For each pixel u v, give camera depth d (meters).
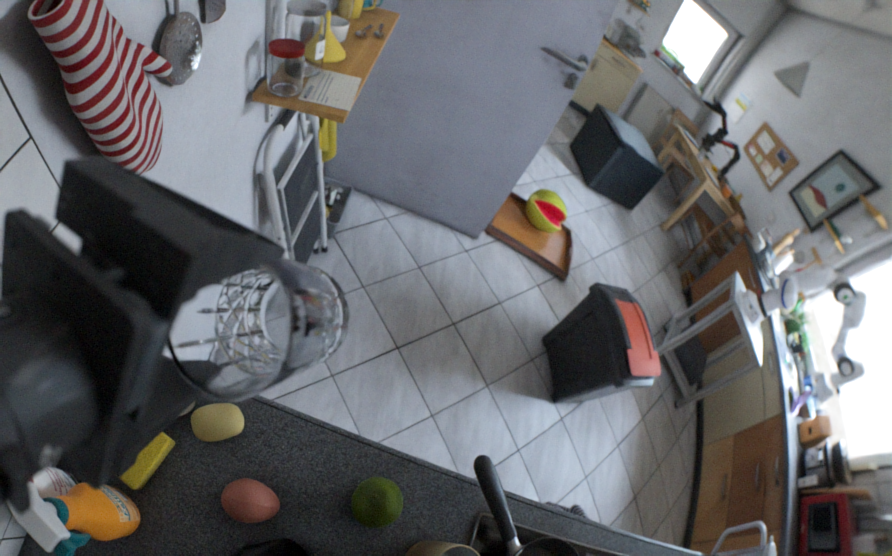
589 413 1.406
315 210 1.343
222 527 0.509
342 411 1.436
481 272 1.664
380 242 1.714
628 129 1.575
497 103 1.076
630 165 1.586
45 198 0.334
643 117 1.984
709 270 1.345
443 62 1.041
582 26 0.606
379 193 1.769
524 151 1.186
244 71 0.617
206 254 0.117
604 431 1.372
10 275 0.126
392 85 1.225
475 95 1.096
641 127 2.092
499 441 1.380
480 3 0.765
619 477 1.286
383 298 1.608
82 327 0.114
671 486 1.229
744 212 1.068
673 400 1.404
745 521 0.599
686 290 1.632
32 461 0.104
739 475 0.772
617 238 1.802
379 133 1.458
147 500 0.521
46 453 0.109
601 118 1.642
